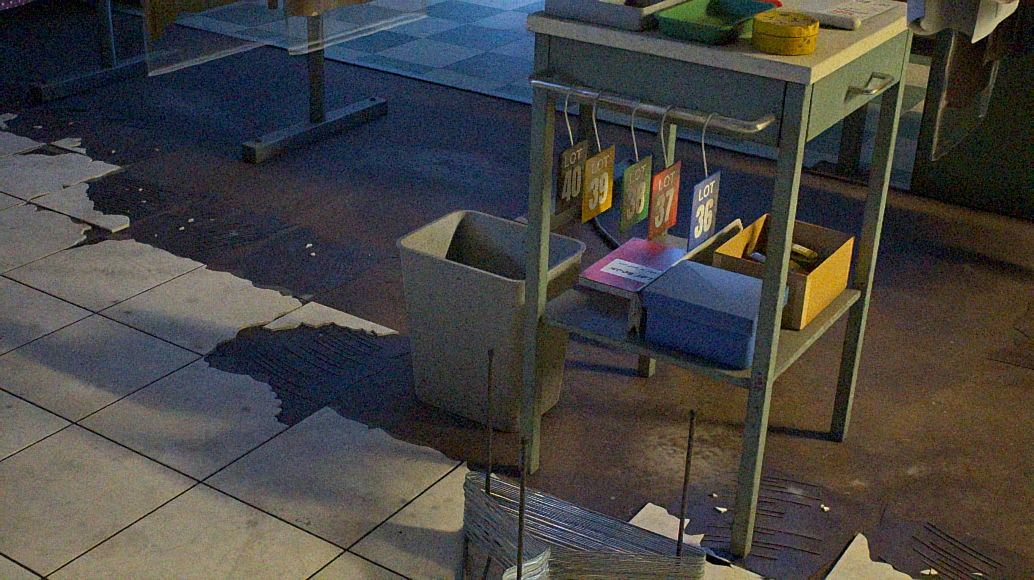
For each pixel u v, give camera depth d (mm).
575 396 2571
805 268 2355
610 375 2653
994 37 3035
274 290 2974
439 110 4228
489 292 2311
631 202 1890
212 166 3687
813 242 2329
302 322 2827
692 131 4112
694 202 1804
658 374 2664
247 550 2087
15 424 2409
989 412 2565
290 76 4527
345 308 2905
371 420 2475
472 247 2575
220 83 4425
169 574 2026
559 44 1969
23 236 3196
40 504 2183
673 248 2406
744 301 2035
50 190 3480
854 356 2366
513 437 2425
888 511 2254
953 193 3608
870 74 1998
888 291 3066
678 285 2081
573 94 1889
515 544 1989
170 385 2558
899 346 2811
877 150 2208
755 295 2056
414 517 2184
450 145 3917
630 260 2350
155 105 4182
